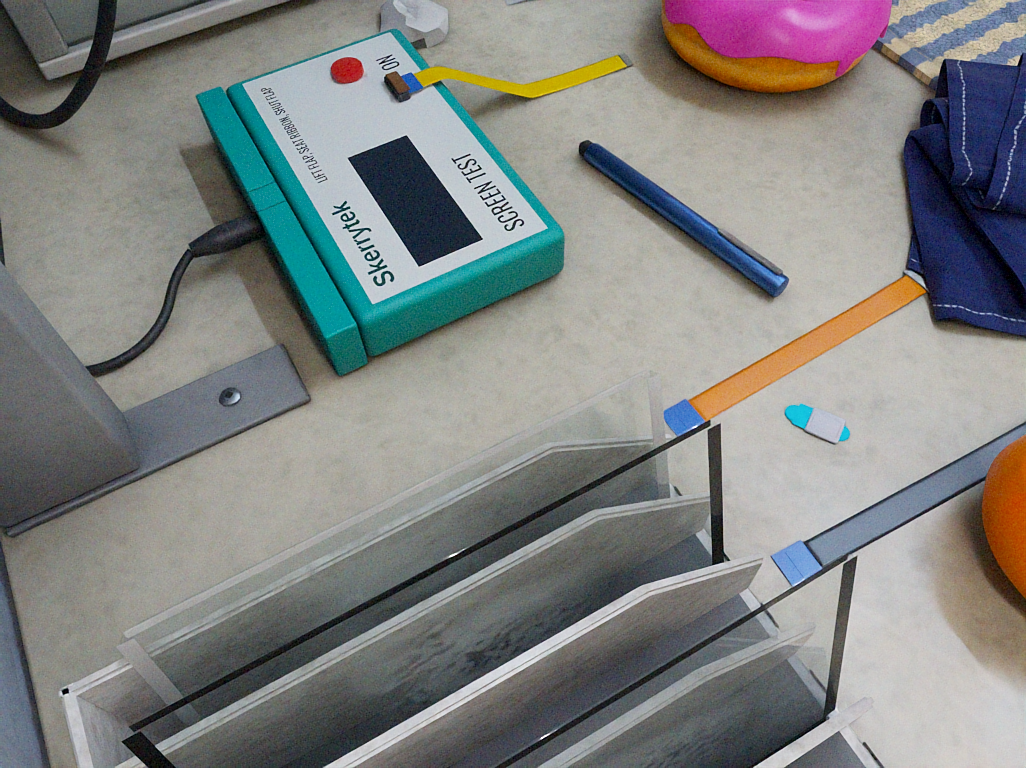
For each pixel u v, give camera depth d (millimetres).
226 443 290
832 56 356
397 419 293
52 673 248
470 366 304
